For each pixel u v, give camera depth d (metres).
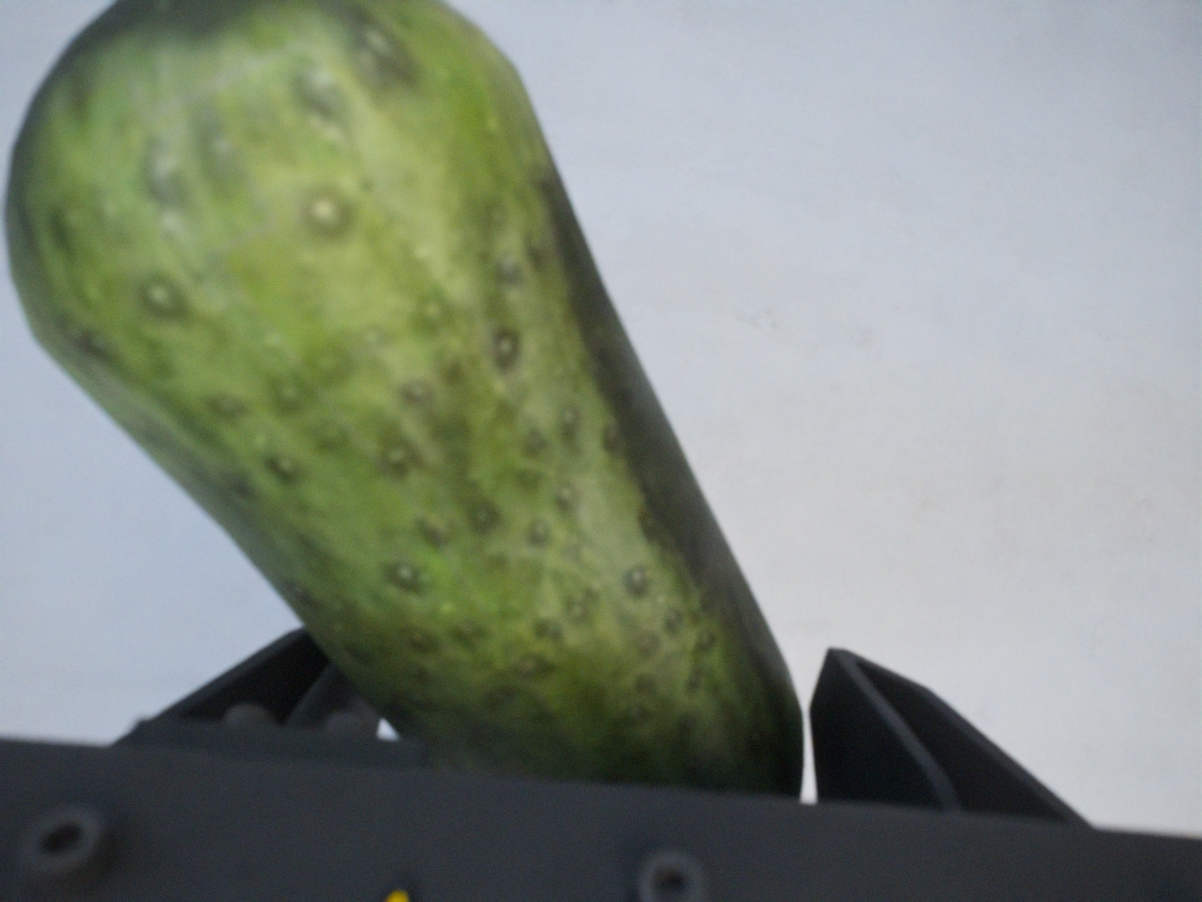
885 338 0.389
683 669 0.102
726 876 0.057
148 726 0.066
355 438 0.075
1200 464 0.388
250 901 0.052
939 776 0.094
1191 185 0.438
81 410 0.336
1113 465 0.383
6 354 0.340
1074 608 0.360
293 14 0.069
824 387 0.378
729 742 0.110
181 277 0.066
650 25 0.429
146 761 0.060
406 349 0.073
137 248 0.066
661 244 0.391
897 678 0.122
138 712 0.306
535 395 0.084
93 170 0.066
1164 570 0.370
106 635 0.312
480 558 0.084
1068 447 0.383
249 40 0.067
